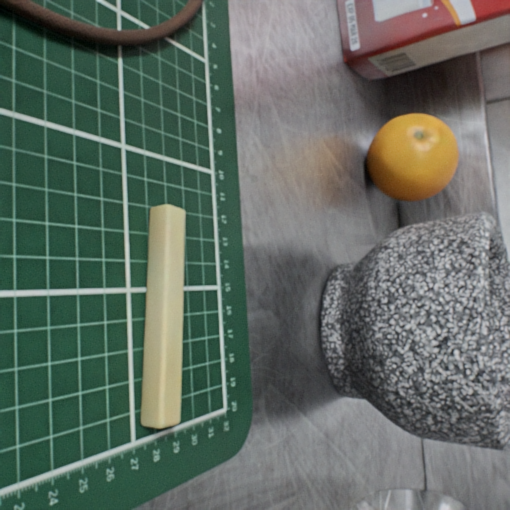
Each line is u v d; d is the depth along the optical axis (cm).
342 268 31.0
